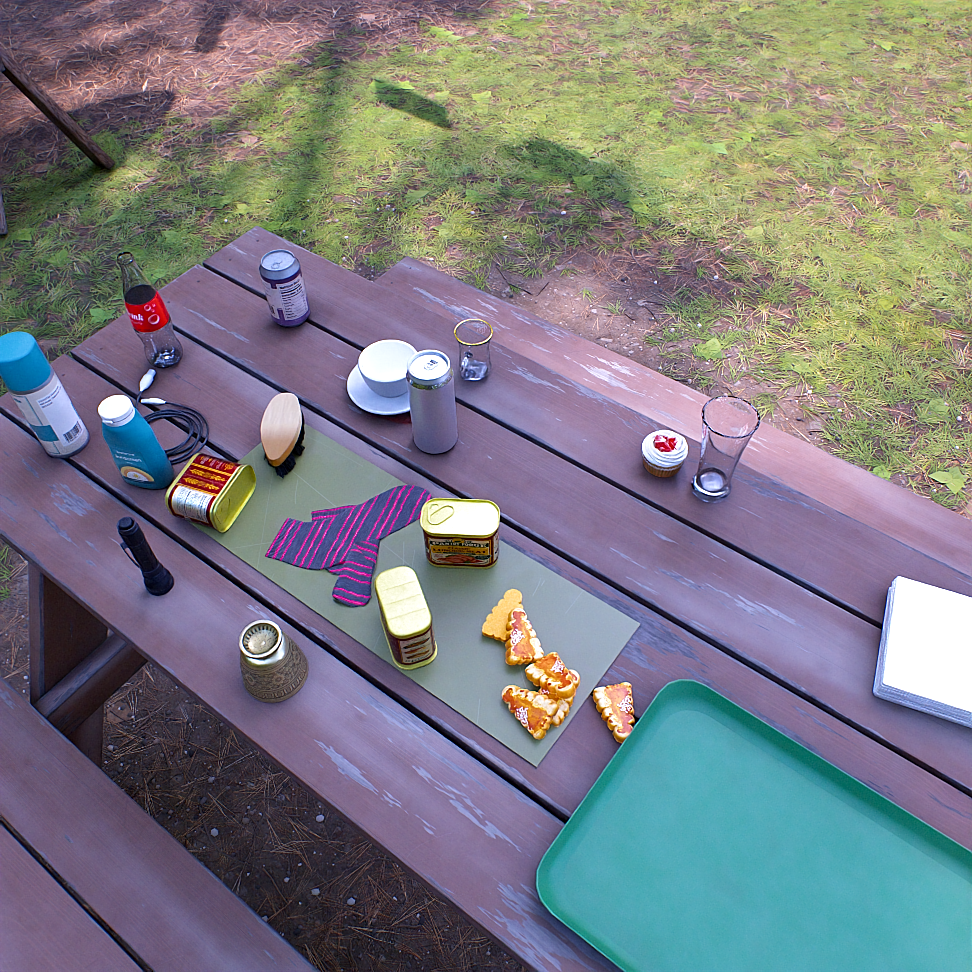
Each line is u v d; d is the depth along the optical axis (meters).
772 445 1.744
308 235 2.914
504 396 1.398
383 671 1.104
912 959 0.888
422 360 1.231
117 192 3.097
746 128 3.280
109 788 1.340
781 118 3.321
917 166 3.104
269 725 1.062
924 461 2.263
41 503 1.281
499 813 0.991
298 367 1.448
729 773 1.012
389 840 0.975
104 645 1.538
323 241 2.896
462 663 1.106
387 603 1.066
